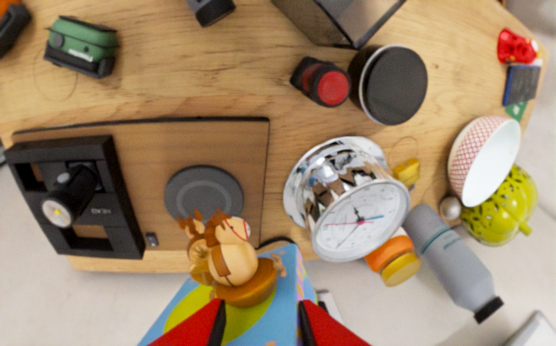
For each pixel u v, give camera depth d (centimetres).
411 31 19.4
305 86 17.5
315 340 6.6
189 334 6.6
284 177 26.5
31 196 17.1
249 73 19.7
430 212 32.7
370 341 25.7
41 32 12.9
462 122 27.3
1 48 10.7
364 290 33.4
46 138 16.8
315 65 17.0
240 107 21.3
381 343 25.3
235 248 10.1
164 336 6.2
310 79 16.2
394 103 19.2
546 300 23.1
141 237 25.0
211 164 22.2
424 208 33.7
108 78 17.1
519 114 29.1
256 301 9.5
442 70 22.4
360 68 18.7
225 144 21.3
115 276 32.2
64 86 16.2
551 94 43.4
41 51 13.8
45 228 19.5
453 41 20.4
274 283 10.1
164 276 34.0
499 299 18.4
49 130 16.8
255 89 20.6
